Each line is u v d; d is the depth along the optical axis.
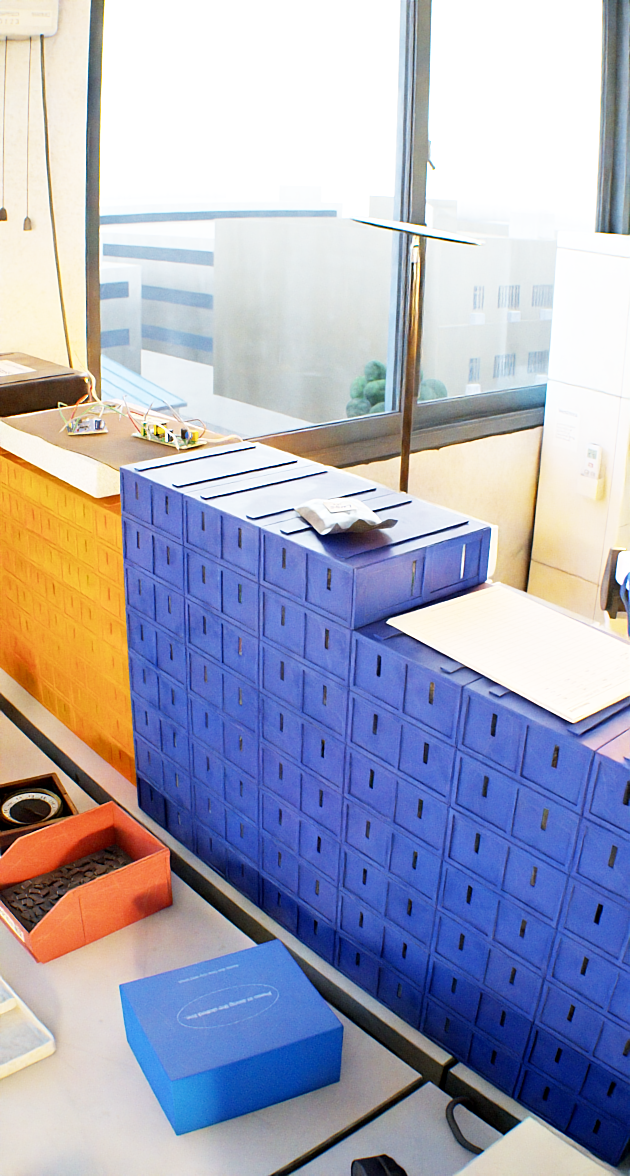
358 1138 0.720
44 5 1.390
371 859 0.833
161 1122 0.727
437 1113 0.745
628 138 2.822
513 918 0.717
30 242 1.614
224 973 0.802
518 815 0.690
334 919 0.898
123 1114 0.732
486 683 0.706
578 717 0.654
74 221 1.656
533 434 2.921
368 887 0.848
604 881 0.640
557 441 2.863
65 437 1.168
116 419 1.252
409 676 0.745
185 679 0.996
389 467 2.551
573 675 0.708
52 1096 0.742
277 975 0.803
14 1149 0.683
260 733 0.915
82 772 1.229
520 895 0.706
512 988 0.735
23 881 0.979
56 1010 0.839
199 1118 0.717
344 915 0.887
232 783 0.980
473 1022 0.778
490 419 2.770
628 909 0.627
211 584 0.922
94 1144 0.699
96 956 0.912
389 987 0.861
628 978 0.637
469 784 0.722
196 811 1.052
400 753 0.774
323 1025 0.749
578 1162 0.543
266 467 1.002
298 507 0.873
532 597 3.079
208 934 0.953
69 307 1.709
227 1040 0.730
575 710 0.661
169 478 0.963
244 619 0.894
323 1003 0.773
